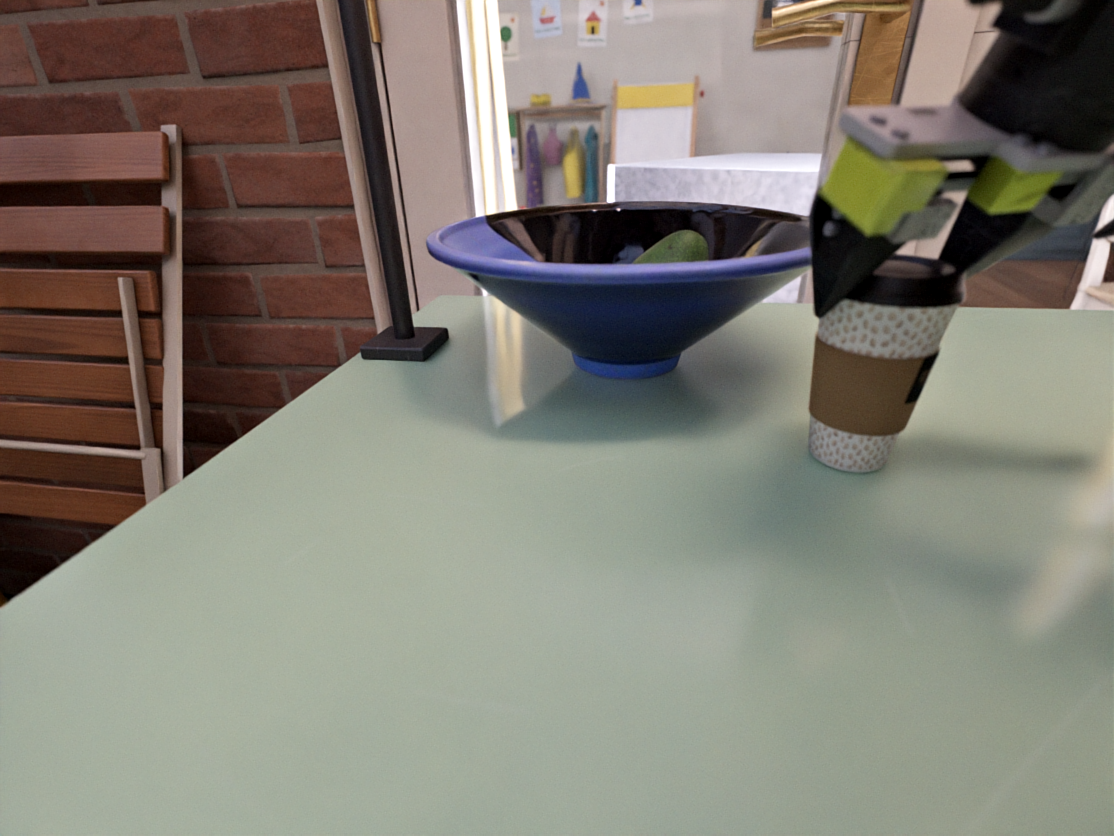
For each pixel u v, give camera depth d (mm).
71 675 212
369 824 162
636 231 537
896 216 197
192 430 967
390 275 478
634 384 431
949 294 256
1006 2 159
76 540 1177
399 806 166
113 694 204
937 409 379
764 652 211
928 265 287
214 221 776
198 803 169
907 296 255
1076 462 317
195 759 181
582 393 420
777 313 578
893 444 307
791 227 451
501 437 364
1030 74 191
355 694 200
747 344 501
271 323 839
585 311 343
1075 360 446
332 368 856
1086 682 195
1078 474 307
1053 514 277
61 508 821
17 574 1280
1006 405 381
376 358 494
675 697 195
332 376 466
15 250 750
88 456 791
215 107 704
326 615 234
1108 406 375
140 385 737
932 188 192
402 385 444
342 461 344
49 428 794
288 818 164
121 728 192
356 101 419
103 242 724
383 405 413
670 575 249
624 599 237
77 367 763
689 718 188
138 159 706
